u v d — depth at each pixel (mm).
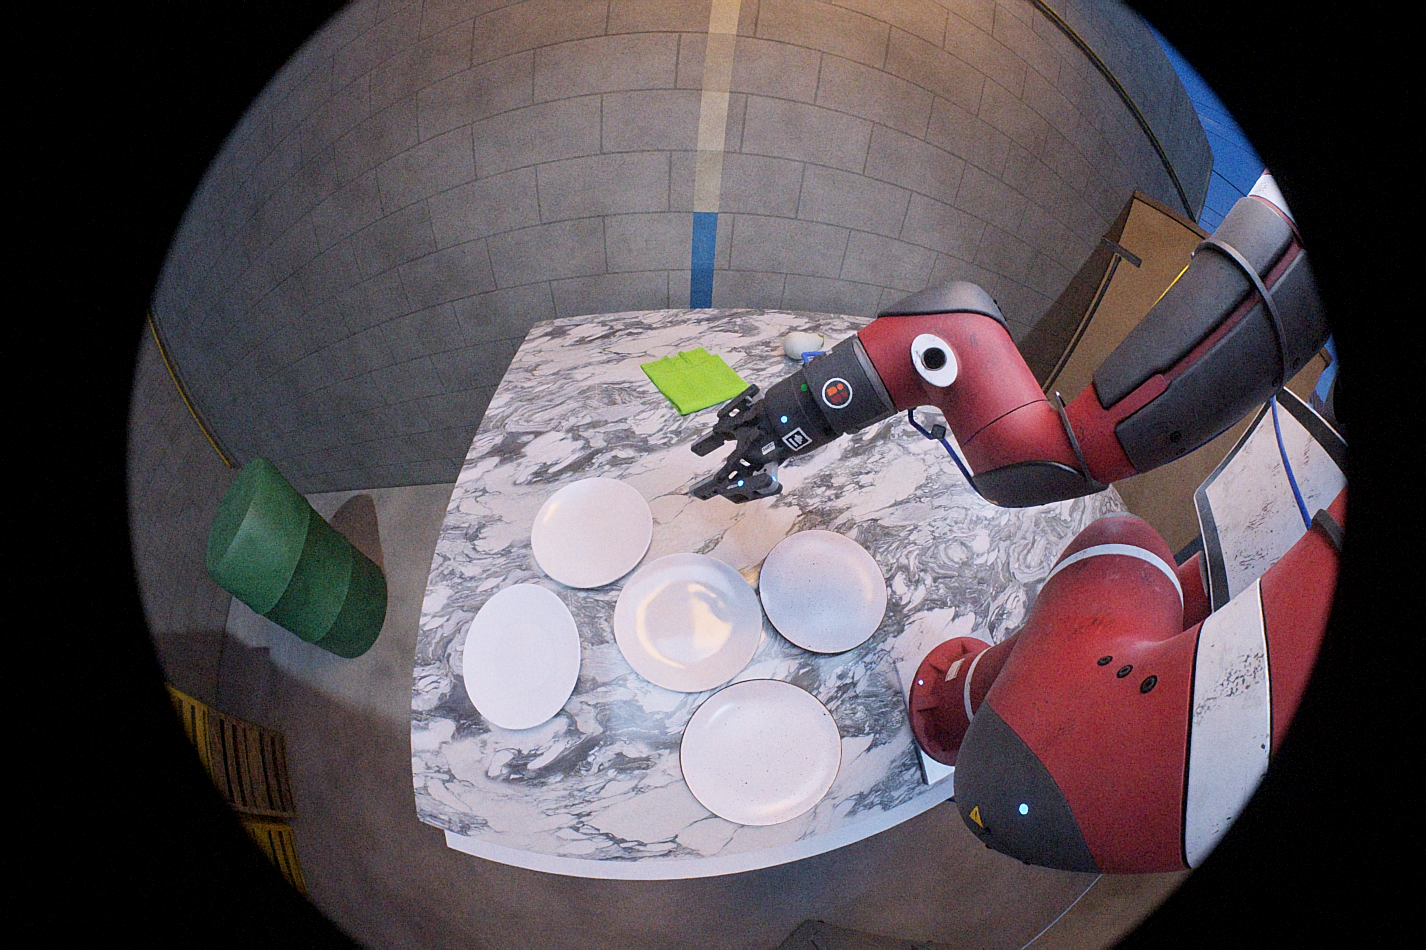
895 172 782
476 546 471
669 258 967
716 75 519
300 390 765
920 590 501
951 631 454
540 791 262
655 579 473
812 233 958
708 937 406
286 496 525
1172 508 796
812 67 504
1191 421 67
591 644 409
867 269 1076
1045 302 1192
